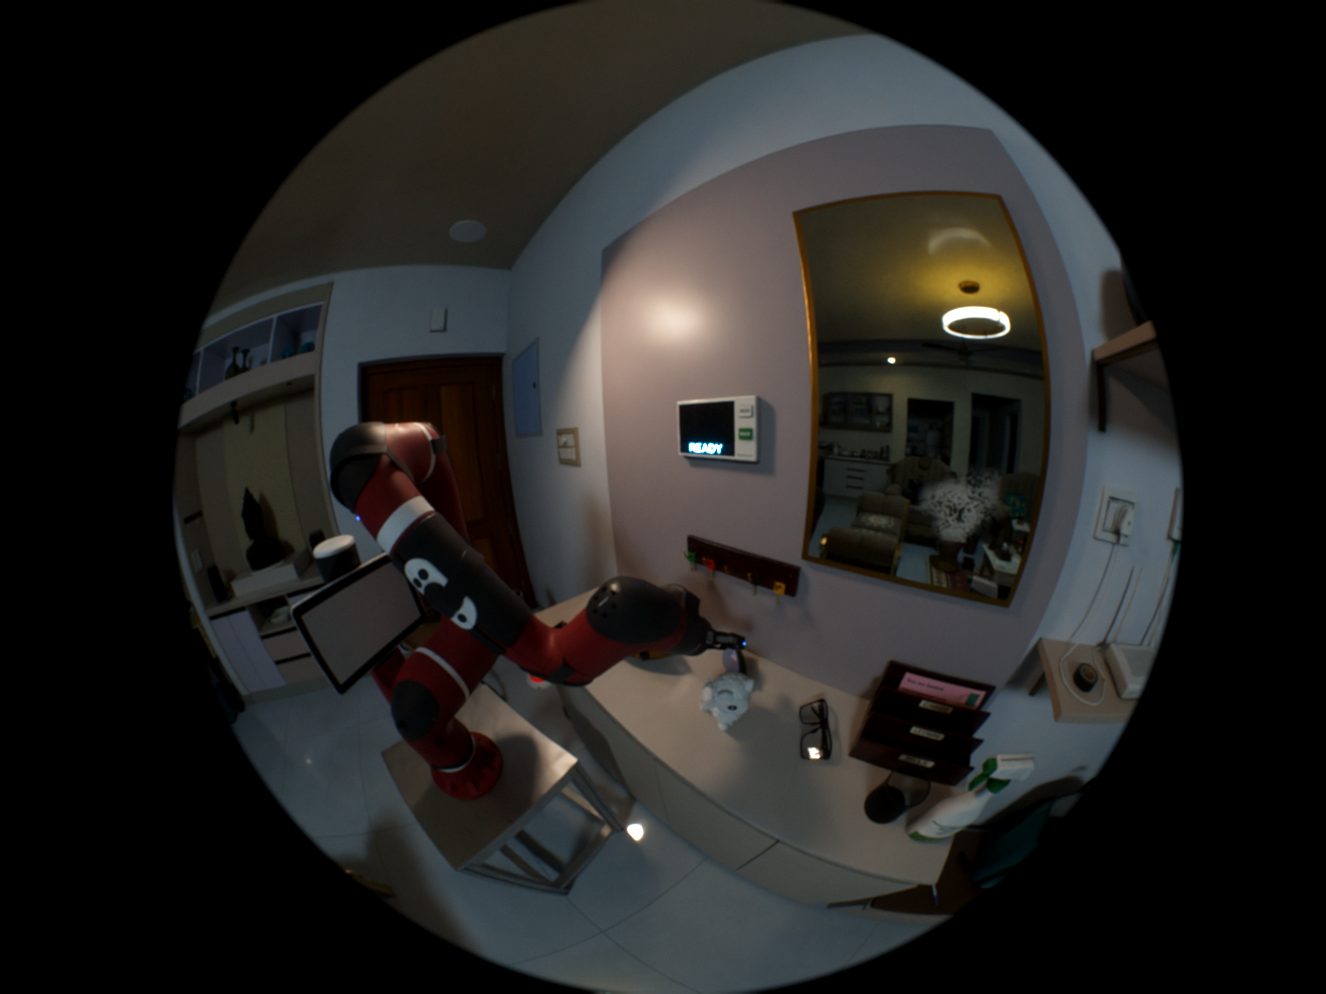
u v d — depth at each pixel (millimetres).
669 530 800
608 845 569
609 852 536
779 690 545
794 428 502
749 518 612
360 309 844
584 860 435
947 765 203
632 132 546
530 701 1307
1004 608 262
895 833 155
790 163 319
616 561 1044
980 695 264
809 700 501
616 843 583
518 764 434
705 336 588
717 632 489
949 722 277
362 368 1036
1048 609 199
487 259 1309
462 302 1361
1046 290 114
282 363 489
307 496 957
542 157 605
